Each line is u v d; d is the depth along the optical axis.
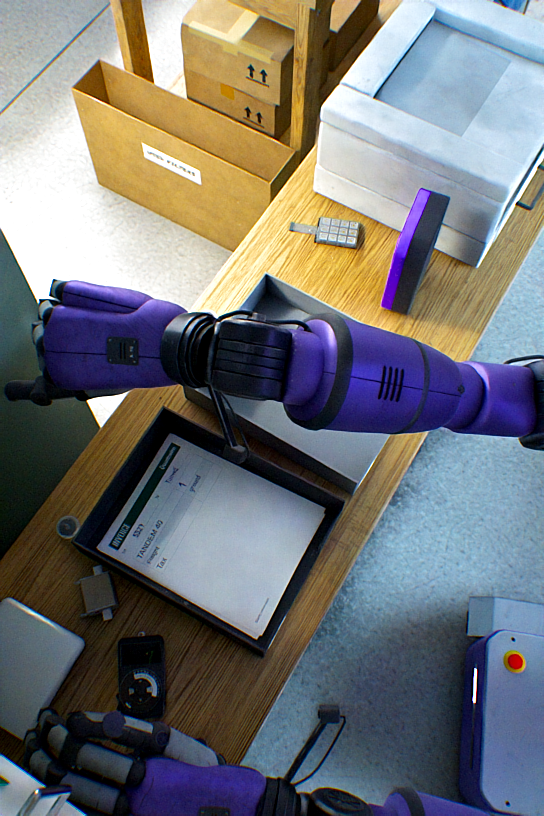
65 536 1.204
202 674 1.134
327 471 1.222
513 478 2.234
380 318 1.386
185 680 1.130
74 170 2.679
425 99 1.347
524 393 1.035
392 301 1.348
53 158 2.700
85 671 1.134
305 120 2.180
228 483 1.249
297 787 1.898
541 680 1.742
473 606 1.949
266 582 1.184
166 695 1.121
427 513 2.188
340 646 2.036
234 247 2.515
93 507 1.236
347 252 1.444
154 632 1.158
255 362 0.865
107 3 3.021
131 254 2.538
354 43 2.717
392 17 1.390
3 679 1.110
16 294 1.348
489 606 1.921
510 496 2.212
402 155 1.292
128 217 2.599
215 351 0.915
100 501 1.176
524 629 1.893
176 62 2.895
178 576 1.186
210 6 2.322
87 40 2.937
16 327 1.399
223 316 0.920
